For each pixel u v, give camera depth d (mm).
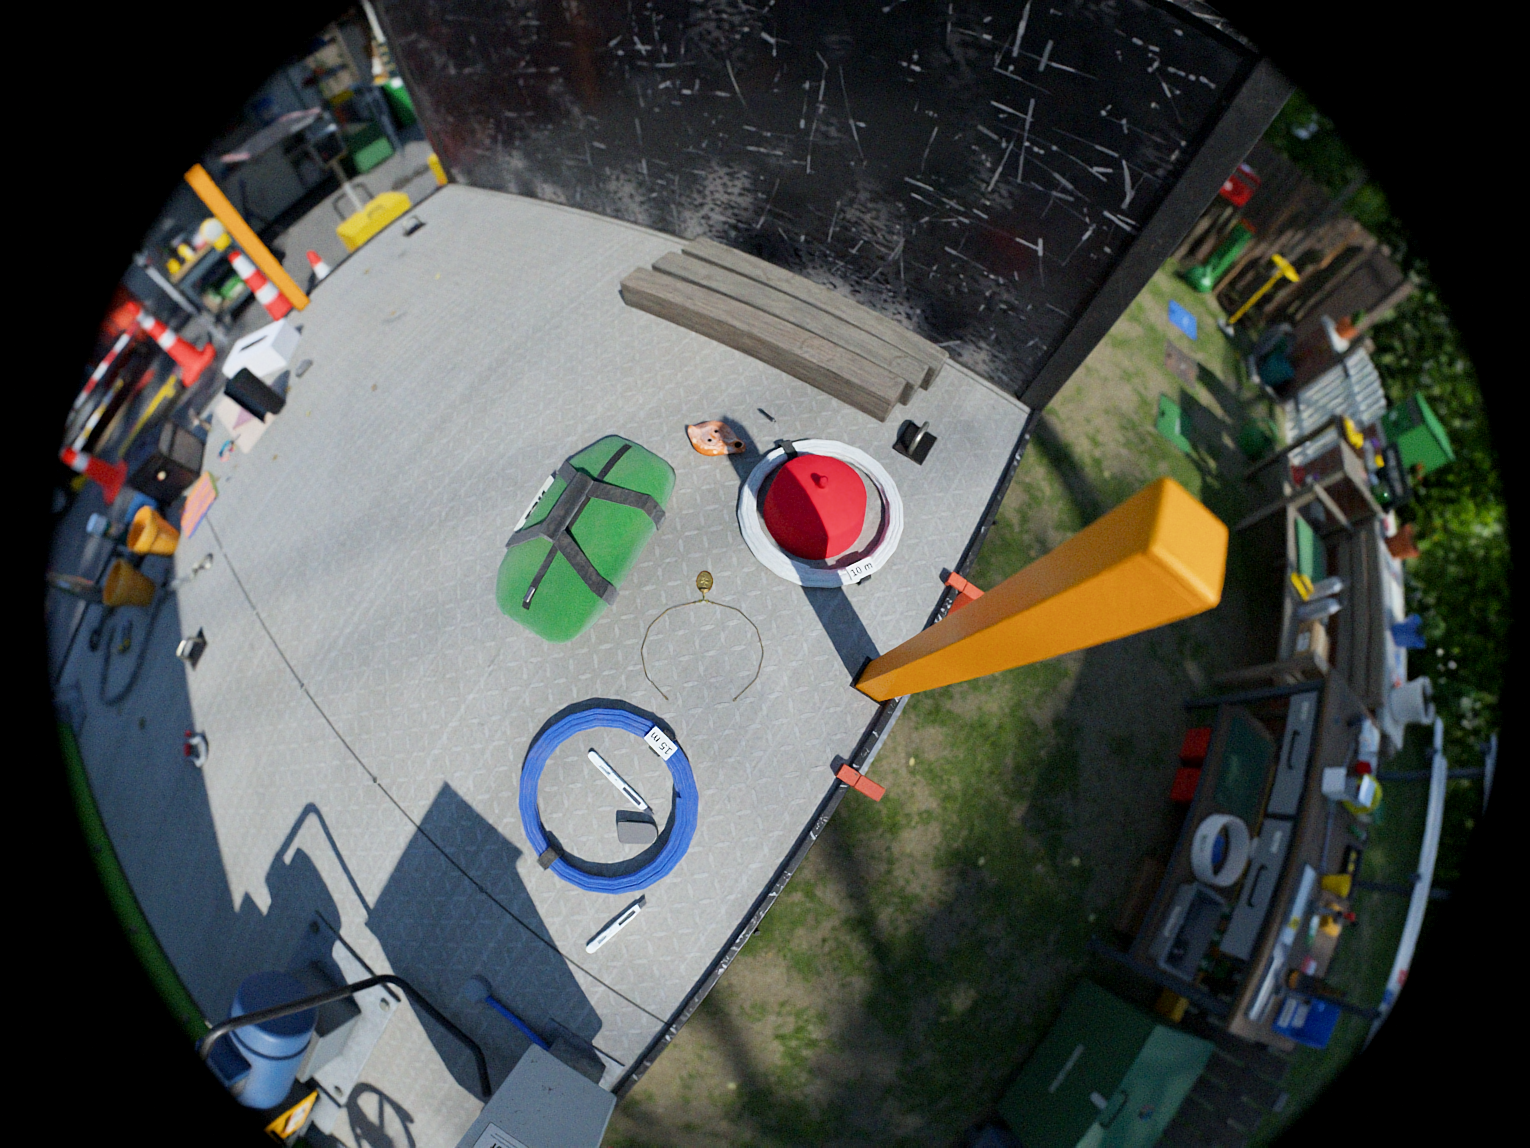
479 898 618
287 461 822
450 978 566
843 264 924
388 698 697
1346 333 1920
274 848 581
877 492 868
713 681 752
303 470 817
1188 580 165
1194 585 165
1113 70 322
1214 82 250
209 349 2109
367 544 776
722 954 622
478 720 704
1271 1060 758
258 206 2455
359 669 706
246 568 737
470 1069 513
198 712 628
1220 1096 822
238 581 726
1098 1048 1061
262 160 2135
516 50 630
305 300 983
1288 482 1850
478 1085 504
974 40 384
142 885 465
